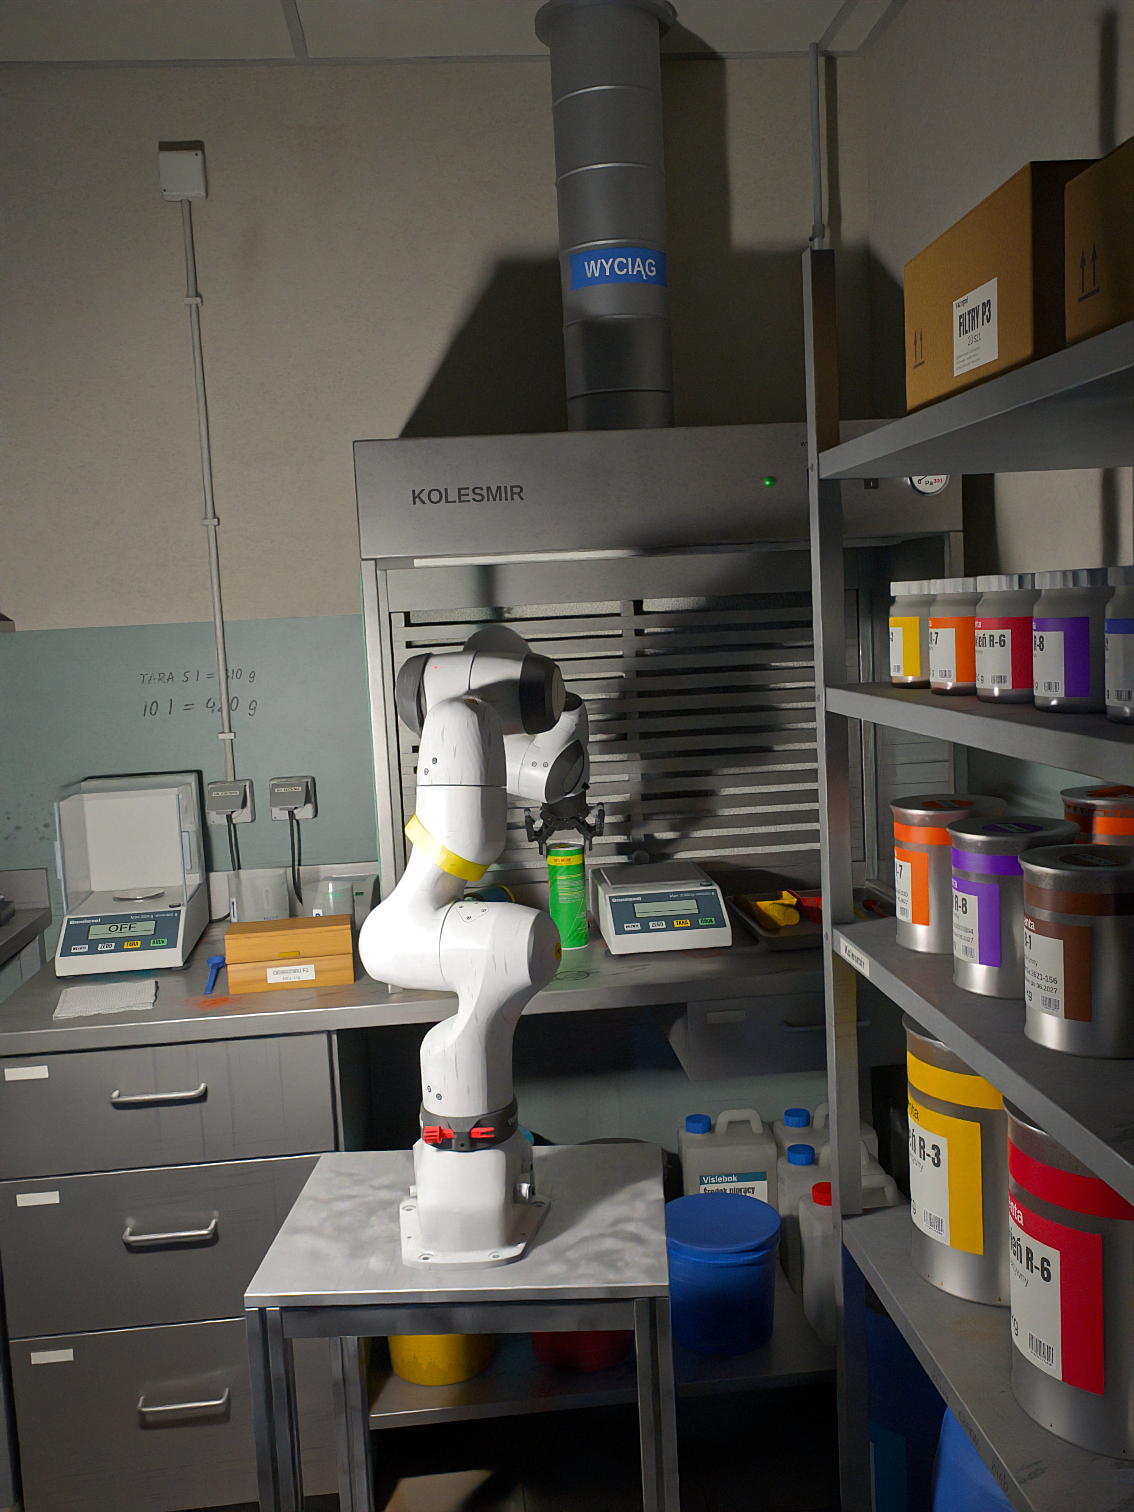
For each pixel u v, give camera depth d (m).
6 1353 2.345
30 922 2.573
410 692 1.703
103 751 2.689
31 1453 2.127
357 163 2.624
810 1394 2.550
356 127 2.618
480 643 1.798
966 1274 1.512
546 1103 2.845
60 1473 2.134
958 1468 1.501
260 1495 1.521
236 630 2.690
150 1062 2.084
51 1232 2.095
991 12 2.102
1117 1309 1.217
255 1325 1.500
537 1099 2.842
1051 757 1.045
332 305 2.646
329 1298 1.493
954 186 2.283
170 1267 2.118
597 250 2.410
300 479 2.673
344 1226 1.651
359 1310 1.495
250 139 2.602
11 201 2.573
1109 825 1.528
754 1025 2.168
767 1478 2.314
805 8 2.468
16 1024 2.075
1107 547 1.834
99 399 2.623
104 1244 2.105
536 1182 1.749
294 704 2.715
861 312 2.743
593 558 2.176
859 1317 1.754
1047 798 2.064
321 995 2.148
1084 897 1.163
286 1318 1.500
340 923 2.210
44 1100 2.074
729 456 2.102
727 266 2.709
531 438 2.071
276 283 2.632
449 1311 1.490
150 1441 2.143
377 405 2.672
